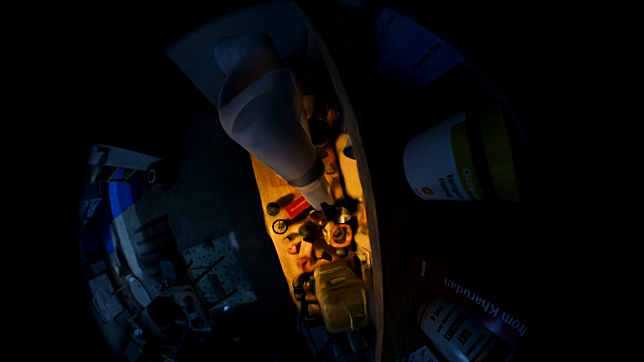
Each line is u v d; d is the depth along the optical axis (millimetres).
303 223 737
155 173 1006
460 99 92
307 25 75
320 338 920
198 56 277
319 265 794
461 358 68
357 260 819
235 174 1398
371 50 83
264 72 167
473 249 88
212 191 1399
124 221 1224
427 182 90
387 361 177
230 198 1442
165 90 809
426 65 58
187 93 1040
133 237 1308
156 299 789
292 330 1890
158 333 1692
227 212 1468
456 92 90
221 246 1531
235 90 161
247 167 1400
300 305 836
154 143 825
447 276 84
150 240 1371
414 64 64
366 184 121
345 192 731
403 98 99
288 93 118
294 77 122
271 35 329
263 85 116
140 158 761
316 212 586
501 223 98
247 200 1470
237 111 138
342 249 724
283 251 755
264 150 131
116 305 1136
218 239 1510
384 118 103
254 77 167
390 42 55
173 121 1110
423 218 127
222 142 1302
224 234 1511
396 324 154
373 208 120
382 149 109
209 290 1621
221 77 522
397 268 134
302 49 481
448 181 71
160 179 1059
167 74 680
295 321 1857
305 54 528
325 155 198
